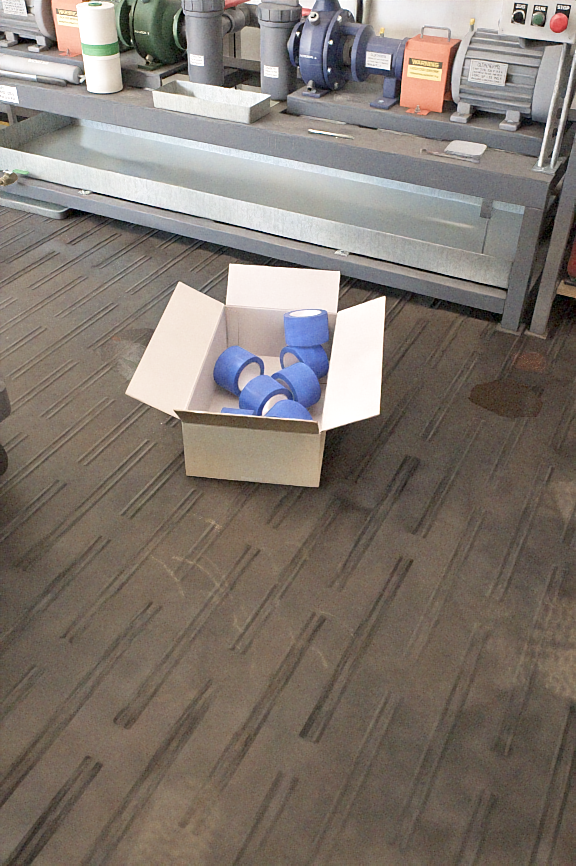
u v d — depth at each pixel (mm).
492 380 2129
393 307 2426
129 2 2600
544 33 1836
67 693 1367
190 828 1192
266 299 2098
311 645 1453
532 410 2026
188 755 1282
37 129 3232
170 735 1309
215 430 1713
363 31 2307
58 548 1629
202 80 2605
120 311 2379
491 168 2107
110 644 1447
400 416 1998
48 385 2075
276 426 1655
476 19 2572
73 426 1943
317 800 1228
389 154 2196
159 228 2708
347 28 2329
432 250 2355
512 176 2075
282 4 2396
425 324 2351
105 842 1174
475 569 1604
